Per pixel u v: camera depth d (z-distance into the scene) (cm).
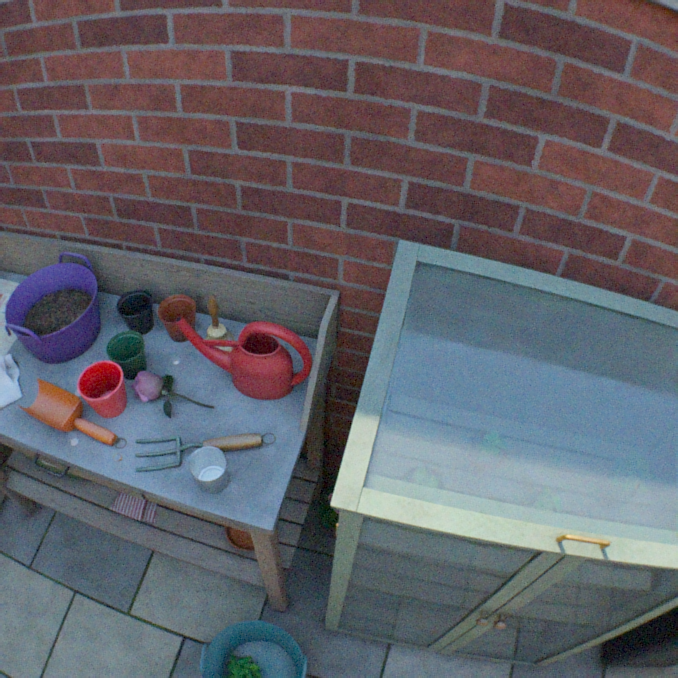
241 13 78.9
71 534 186.0
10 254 141.3
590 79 71.4
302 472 178.9
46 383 117.4
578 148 81.5
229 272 124.9
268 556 124.1
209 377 125.9
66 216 127.9
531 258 102.2
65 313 129.5
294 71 85.8
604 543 71.4
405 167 95.3
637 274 96.2
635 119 73.4
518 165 88.0
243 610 172.7
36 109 103.0
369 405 87.3
